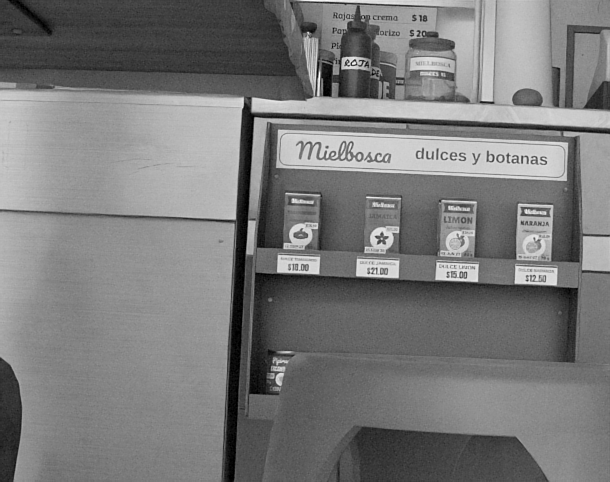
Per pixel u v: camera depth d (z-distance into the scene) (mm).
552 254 2754
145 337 2797
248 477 2766
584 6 7218
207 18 1151
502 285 2756
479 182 2772
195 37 1230
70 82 1421
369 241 2661
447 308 2759
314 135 2797
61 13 1152
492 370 817
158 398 2787
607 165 2764
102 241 2815
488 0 2789
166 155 2796
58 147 2810
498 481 2736
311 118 2819
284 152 2799
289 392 912
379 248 2659
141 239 2810
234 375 2884
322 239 2783
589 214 2760
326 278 2778
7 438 604
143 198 2793
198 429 2778
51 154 2810
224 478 2791
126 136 2803
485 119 2762
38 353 2808
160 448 2780
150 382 2790
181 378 2787
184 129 2797
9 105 2823
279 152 2799
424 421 818
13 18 1144
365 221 2664
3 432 600
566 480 798
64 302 2811
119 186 2798
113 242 2813
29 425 2799
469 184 2773
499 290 2756
